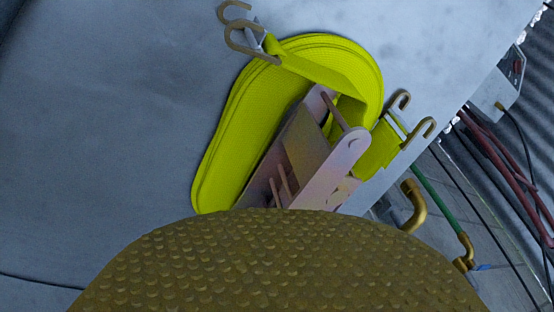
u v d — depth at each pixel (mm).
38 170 154
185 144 175
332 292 69
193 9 126
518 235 1132
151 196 195
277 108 166
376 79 170
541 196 1081
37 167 153
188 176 192
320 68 149
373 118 190
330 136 169
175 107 157
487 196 1300
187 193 202
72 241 203
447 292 69
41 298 215
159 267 76
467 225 1026
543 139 1119
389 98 192
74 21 111
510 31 177
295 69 130
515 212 1066
